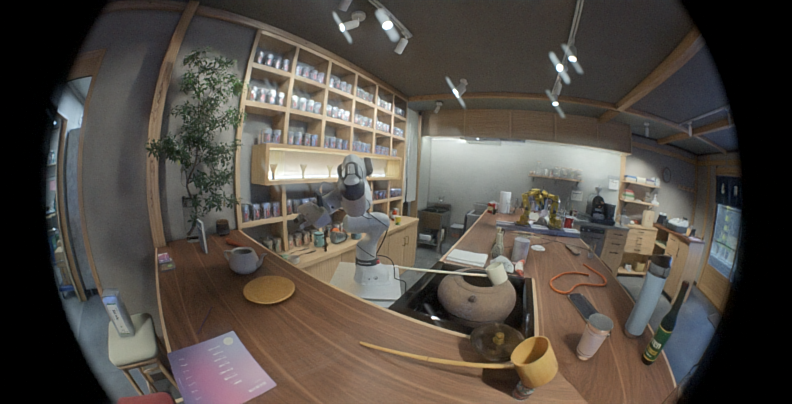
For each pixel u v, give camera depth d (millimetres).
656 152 1663
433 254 3515
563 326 426
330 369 343
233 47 892
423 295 737
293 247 1561
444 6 926
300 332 442
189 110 718
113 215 407
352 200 841
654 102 882
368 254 1132
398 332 486
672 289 883
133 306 444
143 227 595
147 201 620
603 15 469
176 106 641
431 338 464
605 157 2327
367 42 1422
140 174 567
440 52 1520
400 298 640
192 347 260
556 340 380
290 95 1338
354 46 1480
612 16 425
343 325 497
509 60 1428
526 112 2643
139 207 573
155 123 569
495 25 1013
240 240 983
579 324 411
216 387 198
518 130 2753
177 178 785
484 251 1084
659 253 1644
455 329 488
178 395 409
